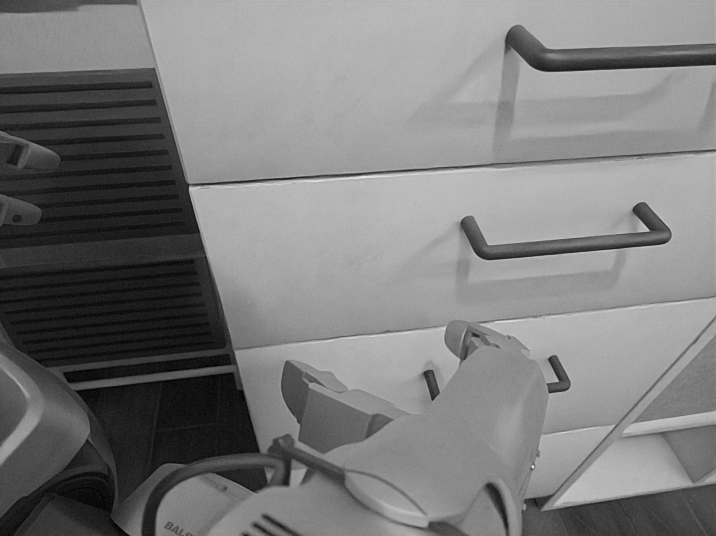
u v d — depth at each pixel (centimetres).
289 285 34.6
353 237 32.1
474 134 27.7
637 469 92.1
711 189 33.9
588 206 33.3
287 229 30.8
